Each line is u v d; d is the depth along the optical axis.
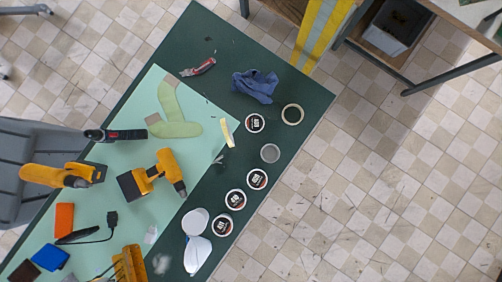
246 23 1.785
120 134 0.893
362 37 1.580
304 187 1.736
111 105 1.775
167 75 0.959
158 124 0.952
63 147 1.442
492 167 1.725
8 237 1.750
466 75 1.751
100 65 1.787
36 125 1.346
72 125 1.774
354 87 1.758
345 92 1.757
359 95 1.755
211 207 0.945
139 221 0.945
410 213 1.720
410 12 1.579
